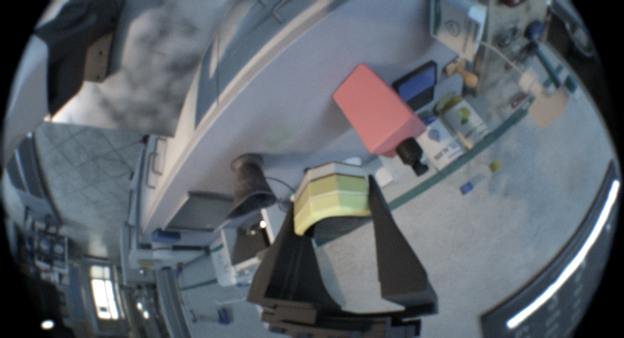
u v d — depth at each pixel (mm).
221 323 810
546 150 280
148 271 1690
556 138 248
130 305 3948
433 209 496
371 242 578
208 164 337
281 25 255
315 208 106
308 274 137
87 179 954
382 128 233
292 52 215
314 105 314
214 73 358
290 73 243
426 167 217
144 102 213
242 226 666
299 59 228
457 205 456
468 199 439
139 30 125
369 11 186
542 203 272
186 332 1488
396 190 574
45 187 538
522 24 171
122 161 1091
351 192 107
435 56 285
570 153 196
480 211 409
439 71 327
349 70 271
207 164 336
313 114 332
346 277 589
